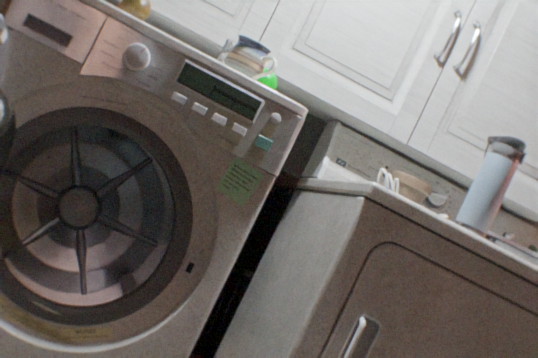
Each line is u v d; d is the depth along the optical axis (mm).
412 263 2505
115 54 2395
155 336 2432
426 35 2987
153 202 2939
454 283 2526
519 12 3027
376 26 2948
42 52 2372
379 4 2949
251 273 4240
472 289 2535
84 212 2882
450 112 3002
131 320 2453
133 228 2927
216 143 2442
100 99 2430
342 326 2476
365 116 2946
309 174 3092
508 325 2554
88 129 2904
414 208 2495
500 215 3173
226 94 2441
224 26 2867
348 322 2478
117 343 2432
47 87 2379
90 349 2413
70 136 2890
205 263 2469
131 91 2414
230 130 2448
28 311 2405
